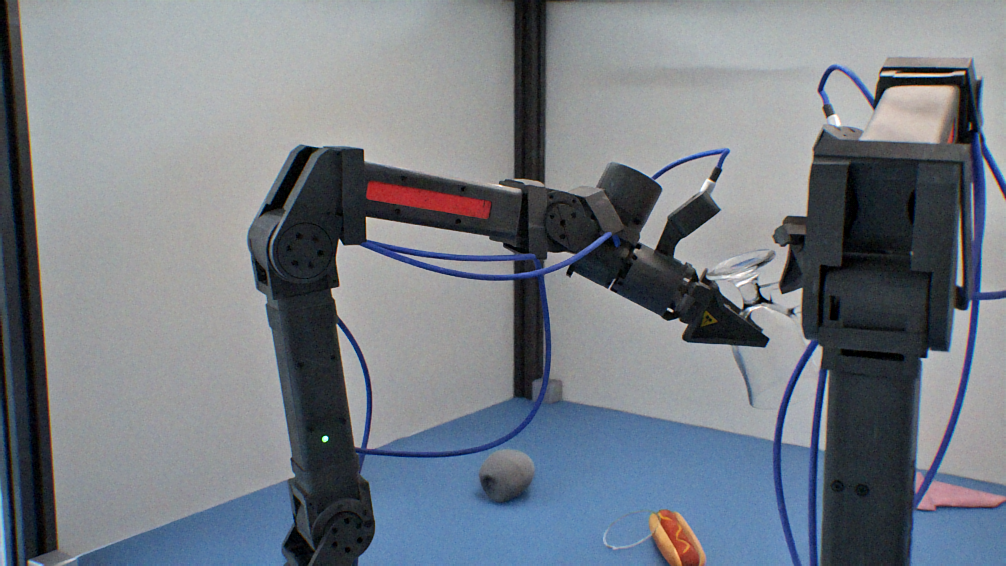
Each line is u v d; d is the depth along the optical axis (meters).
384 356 1.756
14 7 1.183
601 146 1.913
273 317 1.000
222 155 1.465
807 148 1.701
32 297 1.230
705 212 1.099
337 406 1.015
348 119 1.641
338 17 1.605
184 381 1.454
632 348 1.932
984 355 1.593
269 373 1.568
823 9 1.659
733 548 1.374
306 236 0.961
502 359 2.011
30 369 1.246
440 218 1.031
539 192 1.067
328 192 0.963
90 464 1.356
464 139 1.860
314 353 0.997
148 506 1.430
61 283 1.301
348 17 1.620
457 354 1.904
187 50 1.406
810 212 0.703
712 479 1.617
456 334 1.896
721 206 1.797
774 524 1.450
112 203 1.343
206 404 1.486
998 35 1.527
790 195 1.727
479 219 1.048
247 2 1.473
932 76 0.845
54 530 1.282
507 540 1.396
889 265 0.697
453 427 1.866
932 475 0.923
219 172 1.464
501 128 1.938
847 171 0.694
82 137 1.303
